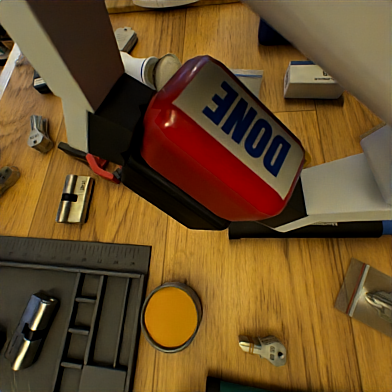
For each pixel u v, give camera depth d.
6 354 0.193
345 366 0.166
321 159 0.224
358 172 0.057
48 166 0.272
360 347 0.169
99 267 0.217
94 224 0.236
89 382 0.179
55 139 0.285
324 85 0.229
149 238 0.222
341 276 0.187
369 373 0.163
